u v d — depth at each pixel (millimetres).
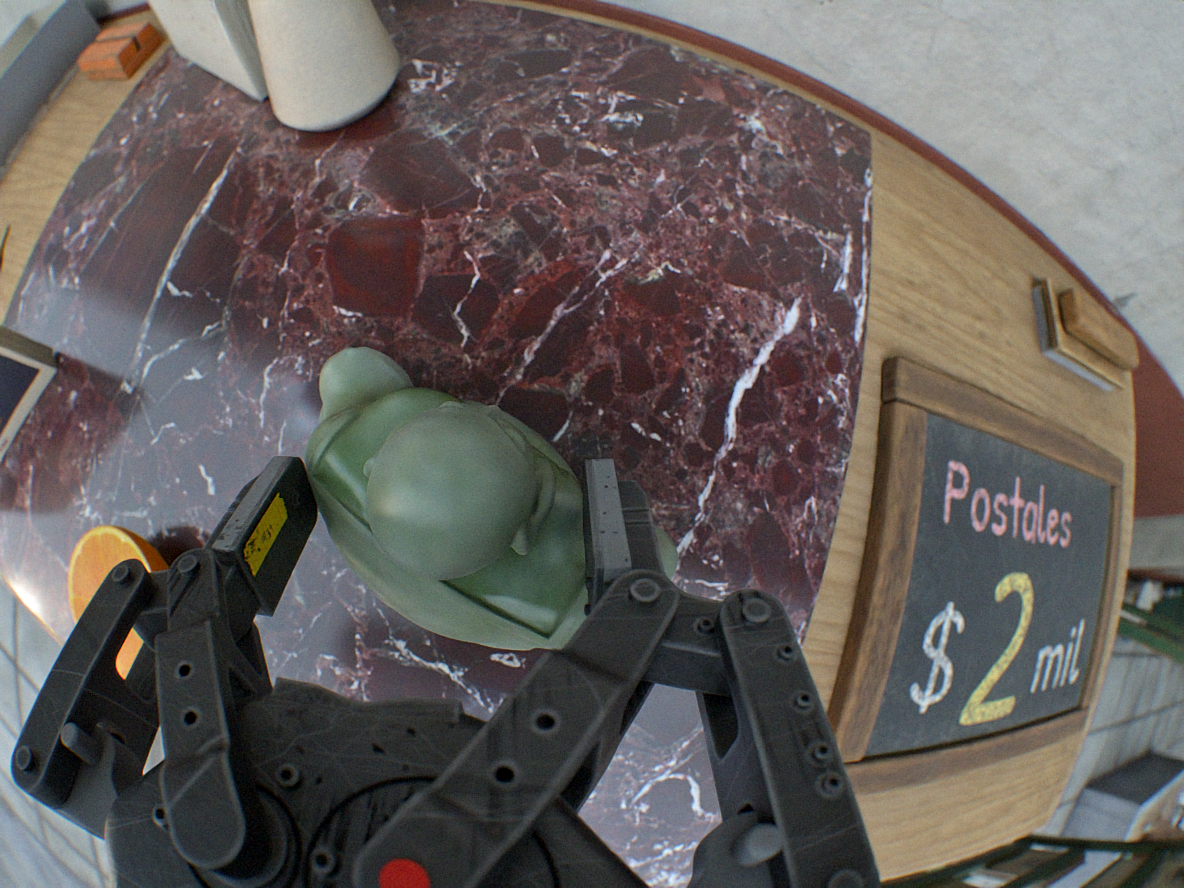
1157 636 228
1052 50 133
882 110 247
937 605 194
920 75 206
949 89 204
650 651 69
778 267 220
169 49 206
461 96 218
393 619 172
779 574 194
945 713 184
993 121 205
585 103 225
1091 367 232
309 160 201
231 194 193
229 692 52
